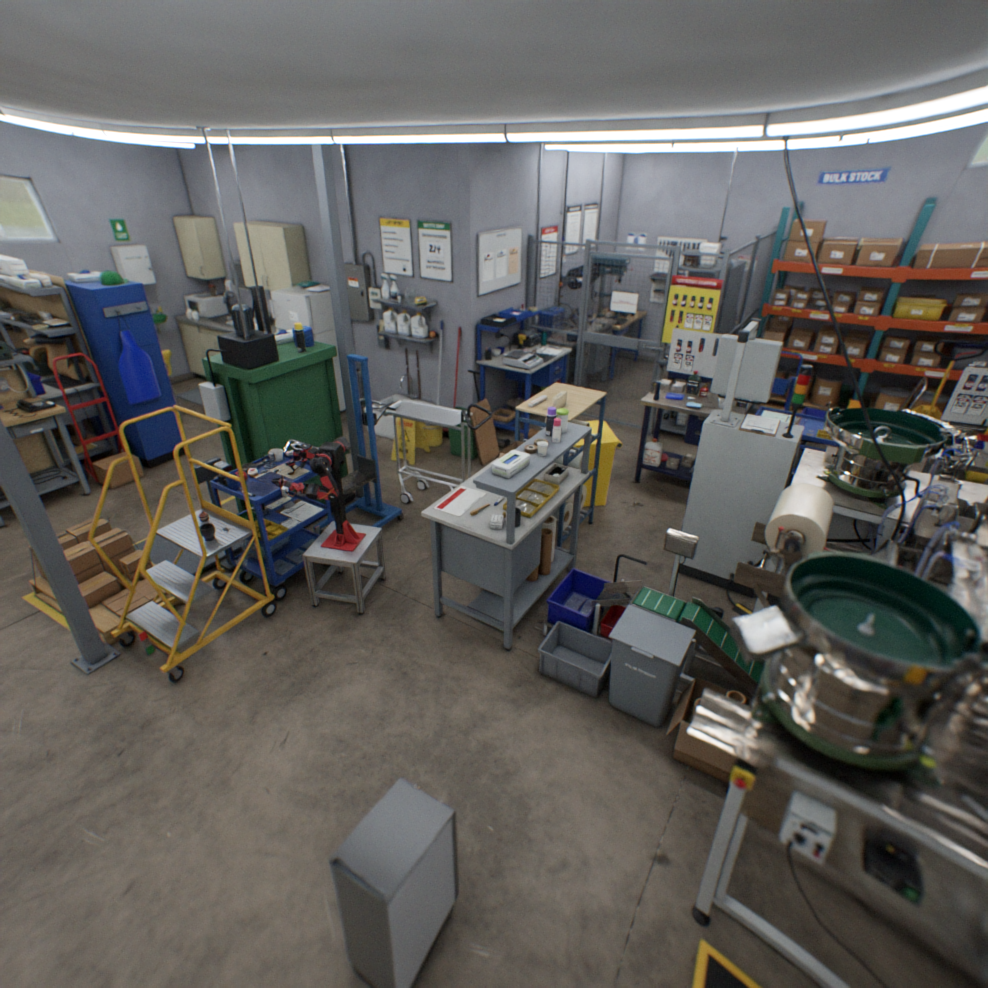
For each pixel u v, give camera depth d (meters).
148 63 1.293
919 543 3.103
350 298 7.061
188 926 2.586
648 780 3.129
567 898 2.636
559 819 2.943
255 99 1.822
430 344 6.795
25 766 3.256
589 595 4.233
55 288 5.512
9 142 6.609
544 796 3.048
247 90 1.591
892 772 1.957
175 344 8.447
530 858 2.781
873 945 2.588
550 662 3.675
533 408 4.419
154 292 8.017
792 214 7.719
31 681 3.741
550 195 7.071
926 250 6.379
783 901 2.661
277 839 2.859
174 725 3.428
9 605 4.362
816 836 1.940
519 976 2.408
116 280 5.569
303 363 4.734
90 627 3.744
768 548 3.292
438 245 6.189
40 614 4.268
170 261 8.088
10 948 2.641
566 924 2.552
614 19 0.756
